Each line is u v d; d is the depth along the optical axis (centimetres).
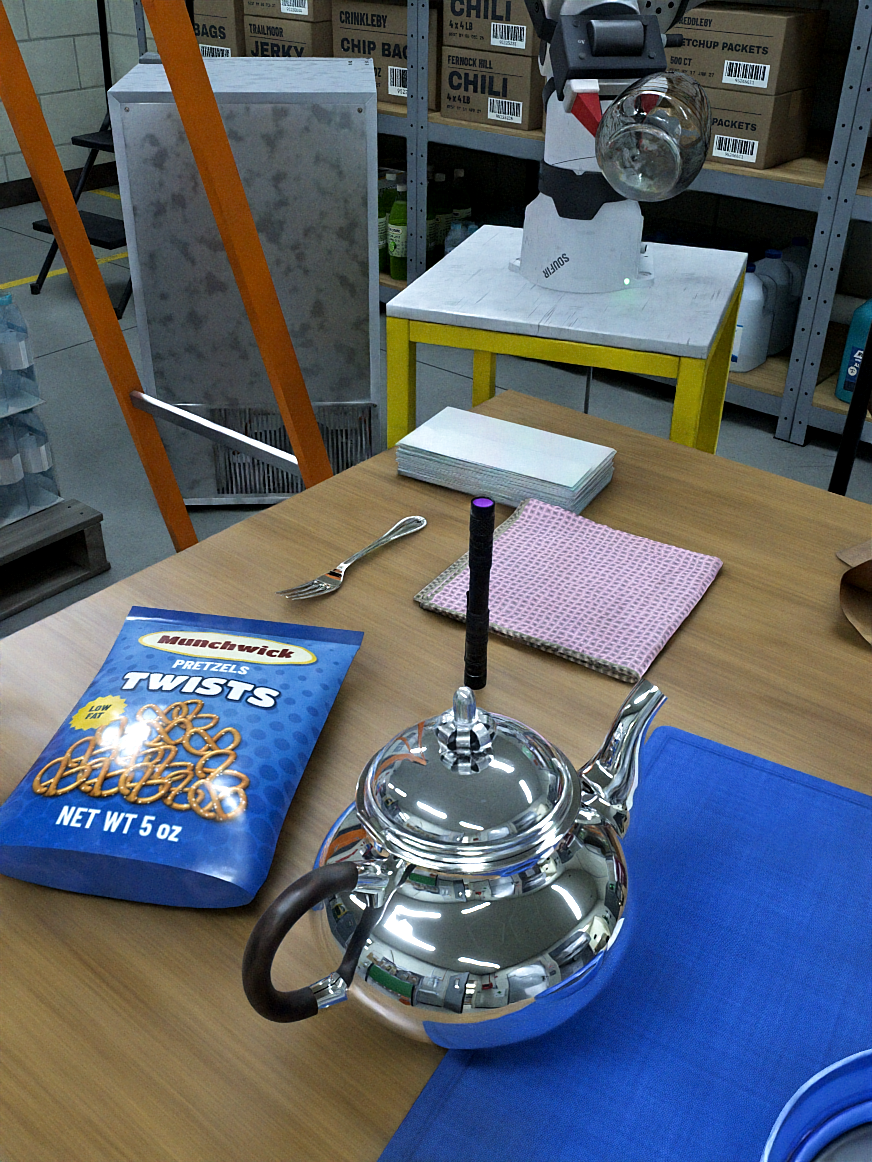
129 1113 47.6
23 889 58.0
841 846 60.8
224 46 352.1
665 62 92.6
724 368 158.3
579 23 92.4
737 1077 49.0
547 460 93.8
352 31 326.4
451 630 78.4
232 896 55.1
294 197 210.4
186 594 81.8
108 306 174.0
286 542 88.4
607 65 91.8
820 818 62.6
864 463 269.8
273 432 235.4
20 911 56.7
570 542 87.2
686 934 55.6
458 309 130.6
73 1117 47.4
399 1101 48.2
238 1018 51.6
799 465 268.4
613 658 74.3
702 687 73.3
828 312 259.4
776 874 59.1
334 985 48.3
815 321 262.2
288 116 202.8
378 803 46.4
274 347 147.1
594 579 82.6
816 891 58.1
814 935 55.7
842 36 289.4
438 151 386.1
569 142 129.2
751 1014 51.7
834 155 244.4
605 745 52.6
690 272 144.1
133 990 52.8
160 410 180.3
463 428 99.1
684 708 71.4
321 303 221.5
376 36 321.8
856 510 94.2
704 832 61.6
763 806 63.4
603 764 52.5
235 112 201.9
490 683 73.3
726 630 78.9
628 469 100.1
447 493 95.8
